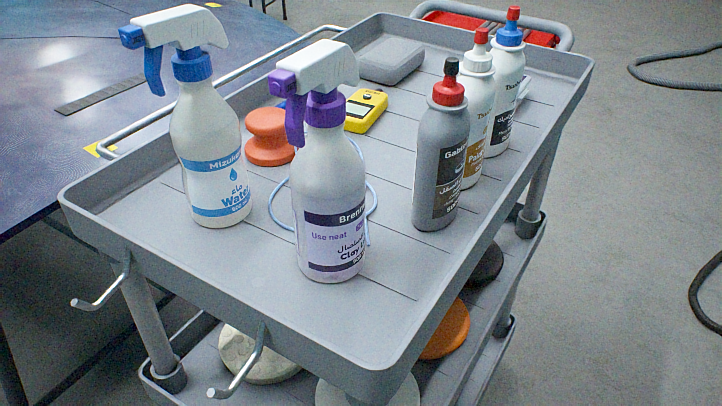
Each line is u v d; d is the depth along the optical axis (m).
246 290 0.532
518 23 0.998
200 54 0.506
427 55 0.996
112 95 0.923
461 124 0.532
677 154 2.285
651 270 1.736
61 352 1.464
